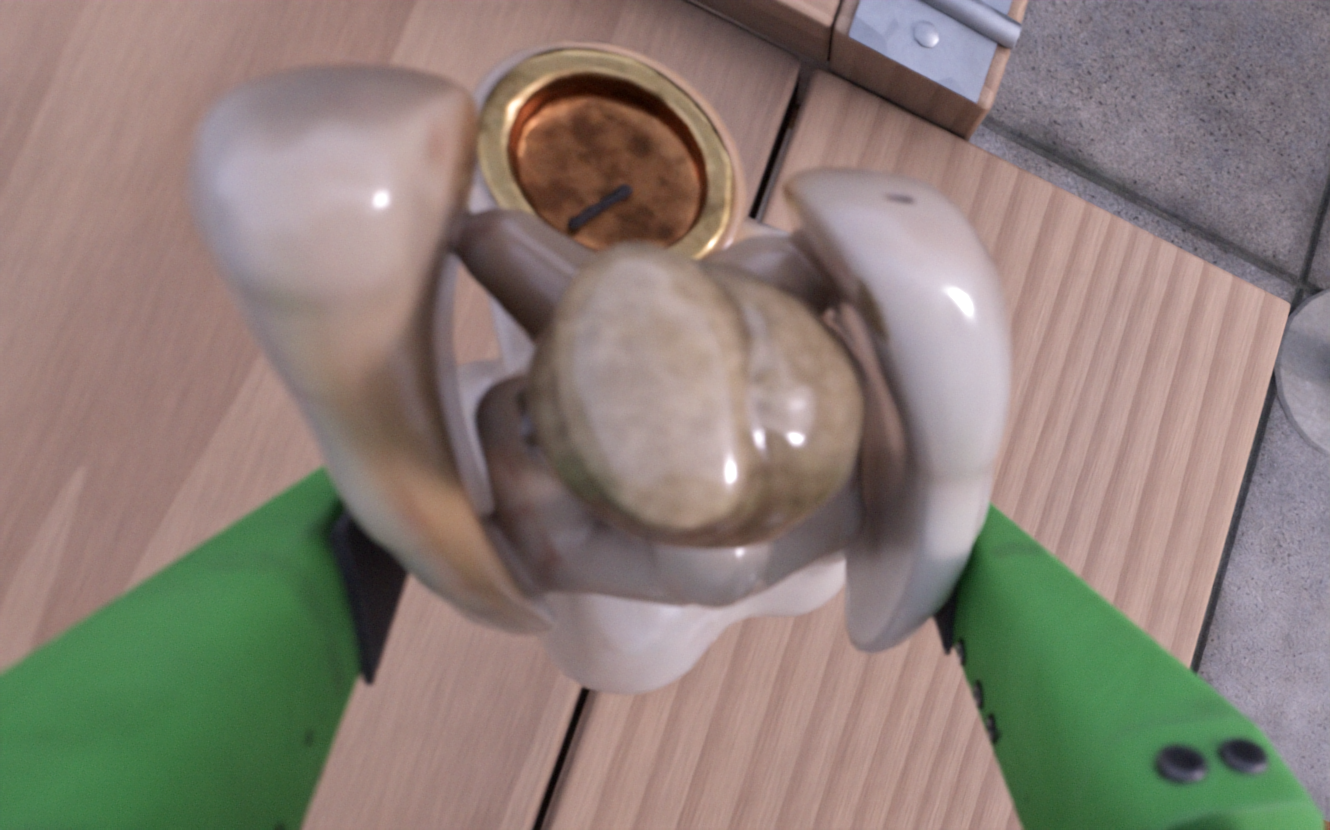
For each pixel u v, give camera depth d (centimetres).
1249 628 118.1
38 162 19.6
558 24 23.4
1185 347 30.4
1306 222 121.0
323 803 21.6
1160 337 30.0
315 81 6.8
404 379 7.9
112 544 20.2
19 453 19.6
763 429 8.2
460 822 22.7
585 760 23.7
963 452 10.1
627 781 24.1
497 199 13.0
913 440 10.0
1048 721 9.8
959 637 12.8
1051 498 28.6
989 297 9.1
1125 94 110.7
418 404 8.1
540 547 10.7
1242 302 31.2
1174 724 9.0
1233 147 116.6
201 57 20.7
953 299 8.7
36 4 19.6
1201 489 30.7
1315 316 120.8
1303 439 121.0
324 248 6.6
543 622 10.8
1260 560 118.7
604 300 7.4
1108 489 29.4
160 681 7.1
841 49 24.4
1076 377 28.9
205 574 8.3
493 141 13.0
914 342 8.8
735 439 8.0
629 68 13.7
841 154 26.1
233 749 7.4
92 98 20.0
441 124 7.2
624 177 14.3
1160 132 112.6
